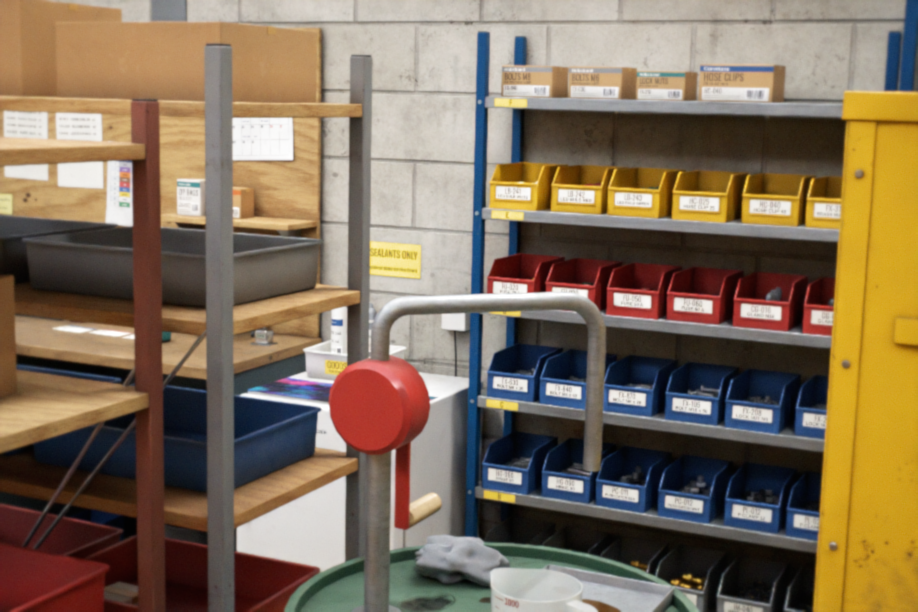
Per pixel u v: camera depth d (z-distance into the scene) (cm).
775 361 386.5
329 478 227.2
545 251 413.2
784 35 373.2
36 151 168.9
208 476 199.1
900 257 150.4
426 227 430.1
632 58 393.1
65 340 435.9
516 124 407.2
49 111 203.6
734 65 355.3
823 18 368.0
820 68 370.2
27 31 219.9
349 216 230.0
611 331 407.3
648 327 369.4
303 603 189.6
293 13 441.1
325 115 215.6
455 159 422.4
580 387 380.7
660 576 385.1
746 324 358.1
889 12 360.3
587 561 207.7
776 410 357.0
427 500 188.7
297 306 213.1
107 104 198.5
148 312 191.7
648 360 396.6
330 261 447.5
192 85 204.2
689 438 400.9
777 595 373.4
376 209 437.2
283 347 432.5
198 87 203.8
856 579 157.4
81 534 264.3
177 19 461.6
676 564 399.0
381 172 434.6
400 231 434.4
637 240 399.8
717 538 401.6
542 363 393.0
